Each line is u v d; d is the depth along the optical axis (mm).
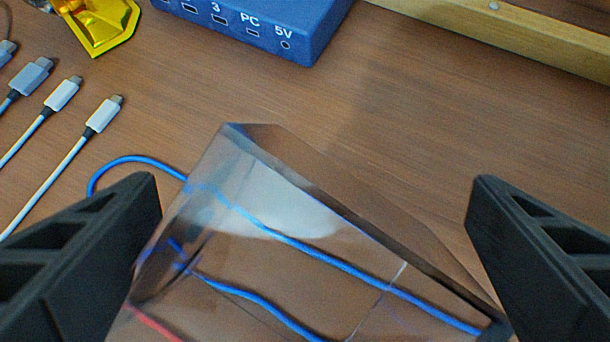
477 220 101
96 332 76
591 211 267
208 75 324
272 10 299
